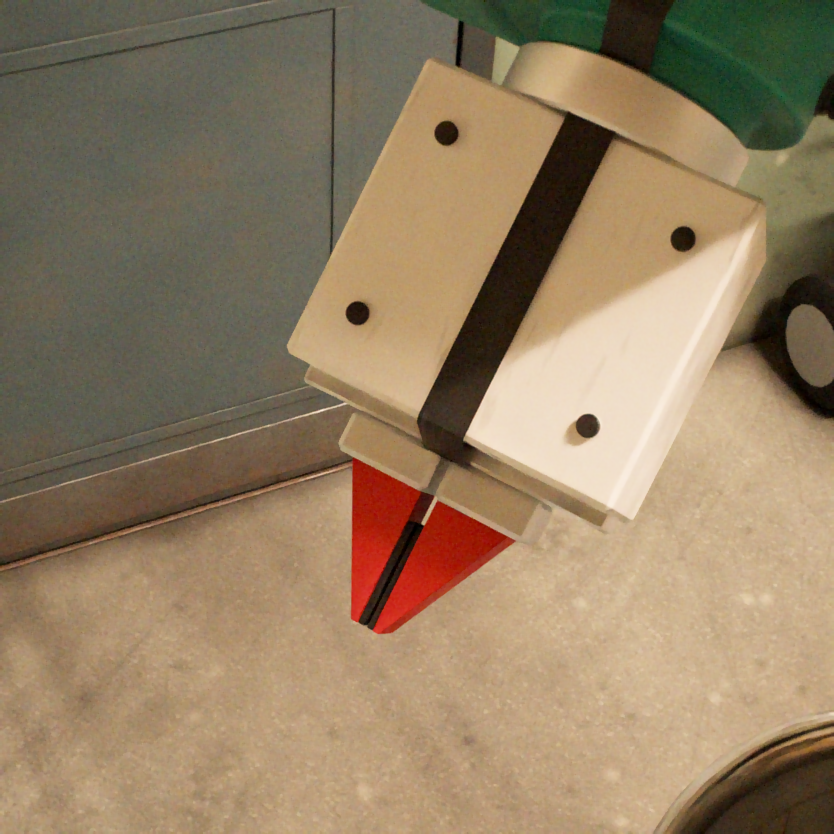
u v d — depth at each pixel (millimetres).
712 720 1882
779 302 2309
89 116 1563
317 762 1820
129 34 1513
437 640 1947
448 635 1953
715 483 2149
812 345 2193
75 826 1751
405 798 1792
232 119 1640
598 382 370
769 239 2190
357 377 385
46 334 1743
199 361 1875
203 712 1861
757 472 2167
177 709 1862
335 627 1955
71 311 1735
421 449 400
